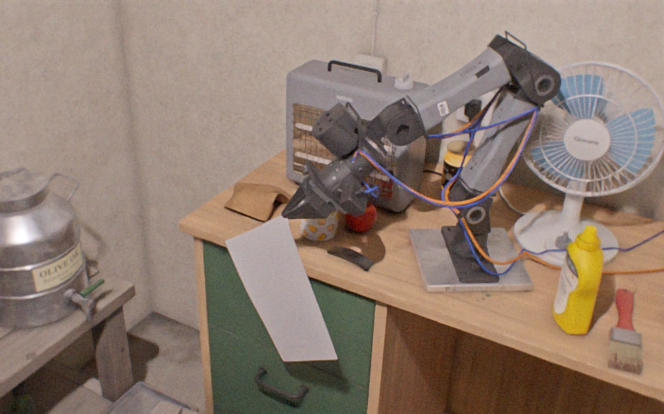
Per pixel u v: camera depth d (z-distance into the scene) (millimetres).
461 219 1353
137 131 2324
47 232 1569
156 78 2186
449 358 2033
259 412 1737
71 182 2155
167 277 2566
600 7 1498
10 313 1616
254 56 1976
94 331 1811
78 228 1682
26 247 1544
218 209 1605
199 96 2133
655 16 1456
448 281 1372
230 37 1988
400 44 1751
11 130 1915
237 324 1639
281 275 1427
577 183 1450
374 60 1773
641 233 1574
